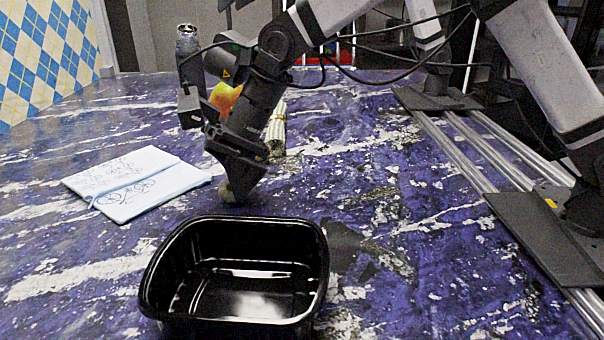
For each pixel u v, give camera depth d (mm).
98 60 1328
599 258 432
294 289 436
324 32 461
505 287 441
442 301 423
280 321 320
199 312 410
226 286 444
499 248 504
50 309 415
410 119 947
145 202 588
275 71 491
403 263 479
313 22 454
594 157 425
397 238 524
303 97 1117
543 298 426
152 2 3349
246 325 320
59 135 864
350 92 1162
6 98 896
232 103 764
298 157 755
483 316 404
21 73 947
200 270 463
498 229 541
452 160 727
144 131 883
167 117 968
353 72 1393
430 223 555
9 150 791
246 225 459
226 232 465
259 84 522
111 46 1353
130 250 504
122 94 1154
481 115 919
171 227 549
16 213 582
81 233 537
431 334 385
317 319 402
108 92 1175
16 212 585
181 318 324
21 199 618
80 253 498
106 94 1155
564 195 555
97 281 453
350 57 2341
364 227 547
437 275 460
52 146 809
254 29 3478
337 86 1223
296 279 449
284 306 417
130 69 1875
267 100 530
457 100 963
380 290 439
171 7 3372
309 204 602
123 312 411
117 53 1736
